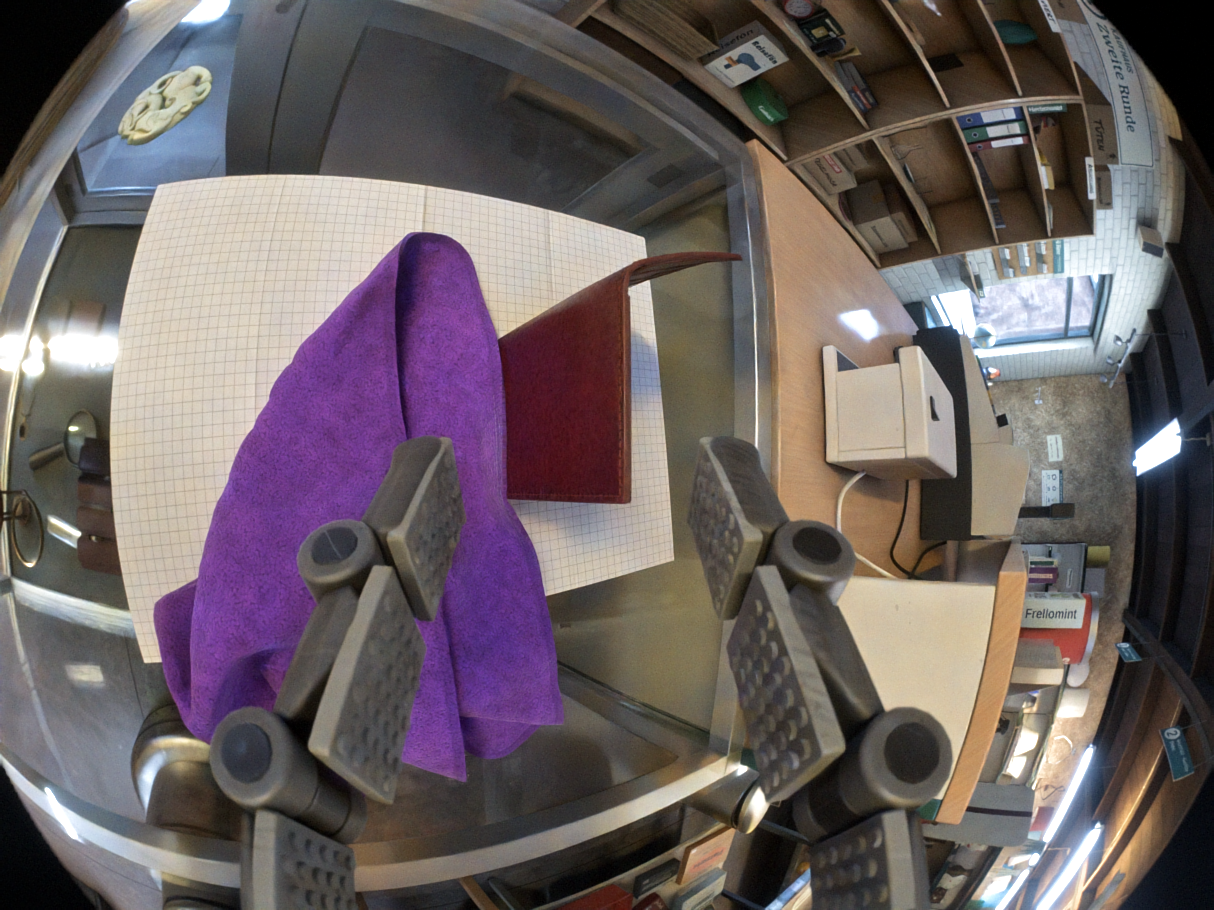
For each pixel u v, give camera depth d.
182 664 0.099
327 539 0.070
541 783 1.225
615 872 1.390
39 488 0.231
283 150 0.349
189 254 0.116
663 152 0.425
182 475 0.122
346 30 0.205
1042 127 0.793
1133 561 2.277
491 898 1.047
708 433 0.448
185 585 0.118
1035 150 0.778
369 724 0.053
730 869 1.921
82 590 0.288
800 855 2.147
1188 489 1.071
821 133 1.285
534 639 0.205
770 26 0.974
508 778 1.157
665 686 0.450
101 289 0.303
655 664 0.466
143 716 0.517
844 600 0.313
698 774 0.314
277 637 0.116
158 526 0.114
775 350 0.382
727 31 1.047
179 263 0.114
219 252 0.127
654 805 0.283
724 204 0.451
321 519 0.143
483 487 0.204
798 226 0.439
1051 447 3.417
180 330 0.119
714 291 0.456
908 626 0.268
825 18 0.793
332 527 0.073
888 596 0.285
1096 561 2.609
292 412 0.149
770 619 0.064
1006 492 0.575
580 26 0.979
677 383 0.488
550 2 0.970
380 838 0.876
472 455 0.202
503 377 0.190
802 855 2.171
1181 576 1.040
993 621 0.217
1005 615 0.210
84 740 0.321
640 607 0.494
